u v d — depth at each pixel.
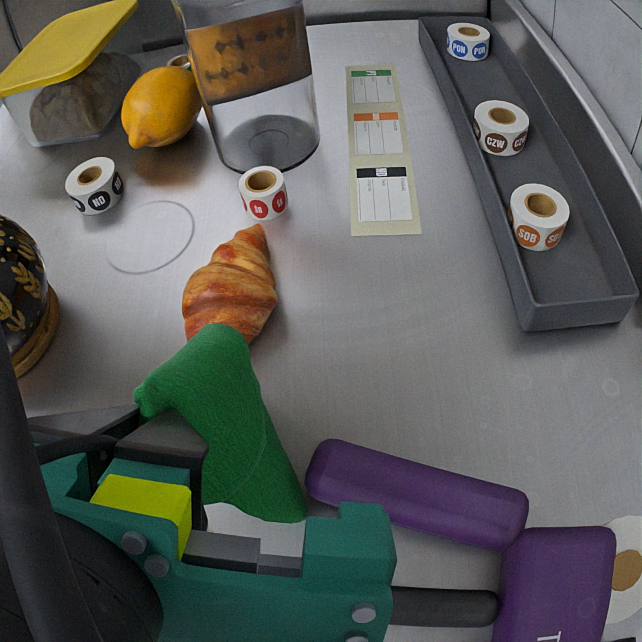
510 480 0.296
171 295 0.394
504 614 0.228
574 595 0.217
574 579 0.222
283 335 0.366
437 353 0.346
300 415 0.334
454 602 0.235
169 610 0.113
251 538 0.128
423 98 0.492
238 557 0.120
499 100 0.479
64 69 0.423
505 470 0.300
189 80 0.455
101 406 0.351
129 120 0.445
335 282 0.385
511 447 0.307
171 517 0.112
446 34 0.546
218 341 0.240
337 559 0.114
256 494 0.264
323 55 0.553
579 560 0.227
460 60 0.523
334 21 0.613
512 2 0.499
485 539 0.251
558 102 0.439
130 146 0.501
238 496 0.254
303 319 0.371
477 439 0.312
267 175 0.418
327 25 0.595
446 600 0.237
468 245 0.390
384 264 0.389
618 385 0.317
